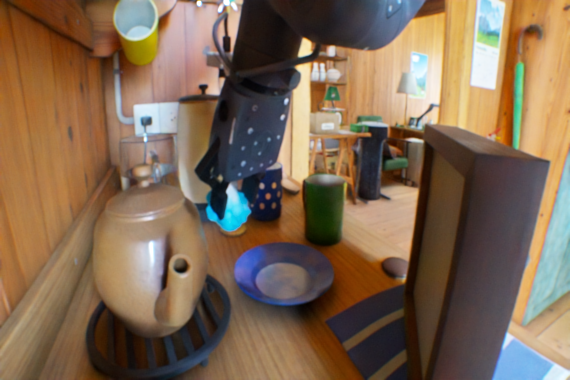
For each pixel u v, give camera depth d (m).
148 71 0.778
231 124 0.305
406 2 0.236
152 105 0.766
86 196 0.514
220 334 0.290
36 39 0.319
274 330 0.323
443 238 0.230
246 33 0.272
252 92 0.295
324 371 0.269
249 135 0.322
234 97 0.295
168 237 0.252
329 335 0.314
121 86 0.756
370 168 3.588
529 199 0.129
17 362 0.210
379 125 3.412
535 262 1.432
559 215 1.351
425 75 4.967
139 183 0.277
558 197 1.312
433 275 0.251
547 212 1.362
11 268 0.238
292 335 0.315
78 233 0.404
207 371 0.267
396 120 4.882
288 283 0.399
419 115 5.110
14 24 0.271
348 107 4.458
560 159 1.290
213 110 0.576
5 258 0.231
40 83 0.327
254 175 0.419
